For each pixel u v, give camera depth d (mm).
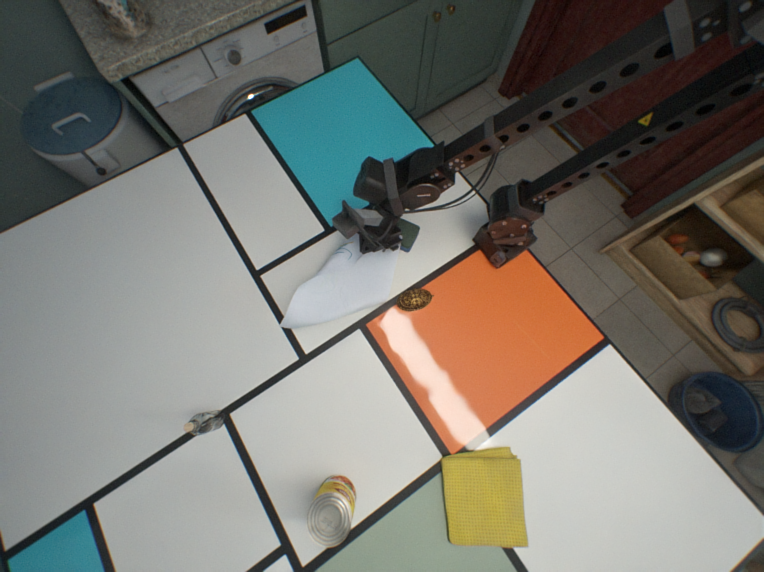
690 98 347
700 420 1315
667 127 388
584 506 583
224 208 779
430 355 667
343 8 1021
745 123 1103
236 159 822
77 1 839
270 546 570
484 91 1896
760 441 1296
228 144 836
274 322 692
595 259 1566
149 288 718
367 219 548
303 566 560
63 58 1150
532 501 586
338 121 856
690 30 272
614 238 1599
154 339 683
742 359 1301
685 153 1381
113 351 677
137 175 810
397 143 832
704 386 1376
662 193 1435
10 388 656
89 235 760
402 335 680
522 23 1559
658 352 1429
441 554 563
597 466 602
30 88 1164
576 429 622
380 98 878
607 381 648
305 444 619
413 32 1265
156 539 575
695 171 1286
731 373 1369
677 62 1245
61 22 1078
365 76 903
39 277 729
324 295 672
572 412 631
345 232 515
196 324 692
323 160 818
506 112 400
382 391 646
